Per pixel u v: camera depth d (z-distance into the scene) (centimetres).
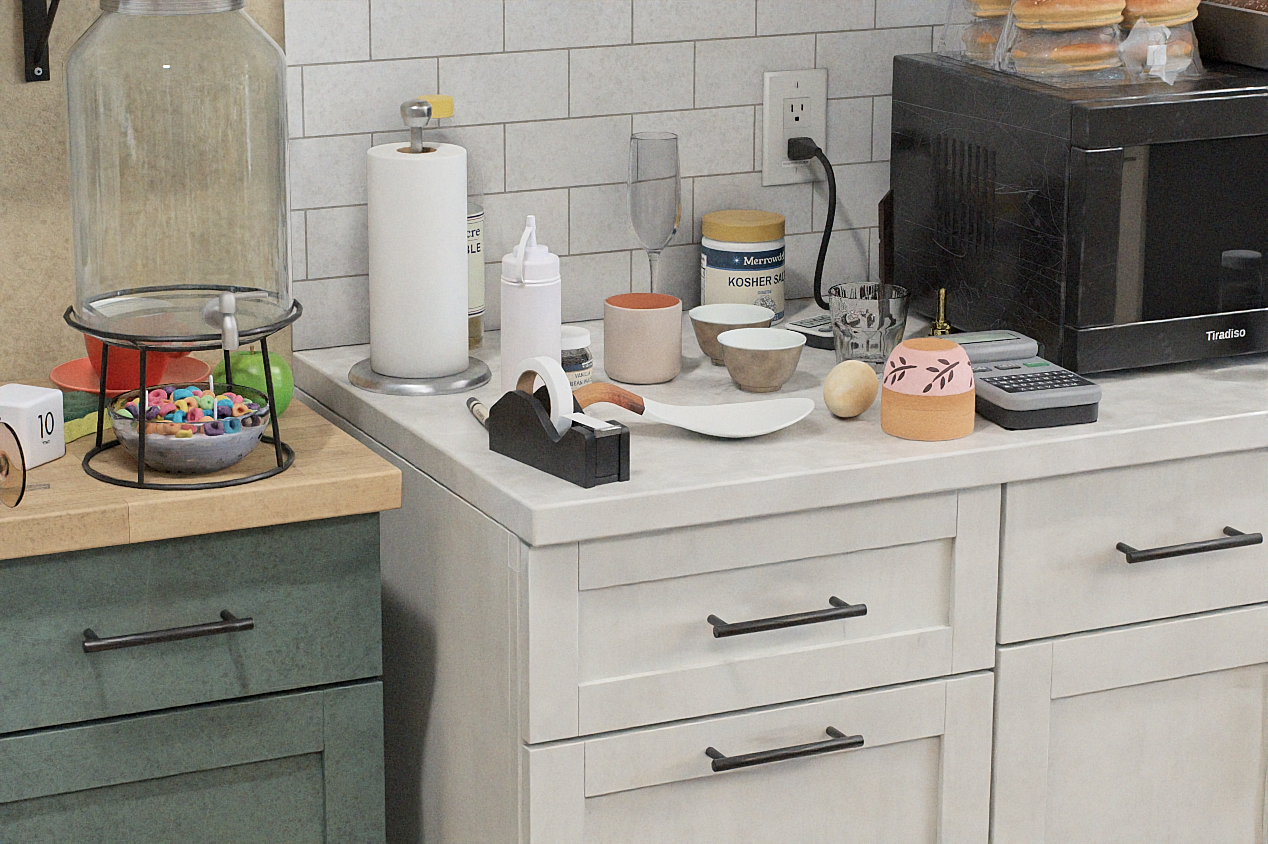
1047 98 308.6
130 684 276.1
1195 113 307.8
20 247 308.7
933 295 333.1
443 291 306.0
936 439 289.7
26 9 302.5
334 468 280.1
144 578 274.2
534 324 294.6
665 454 285.1
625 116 333.7
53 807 276.6
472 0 322.7
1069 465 292.4
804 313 341.9
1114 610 301.0
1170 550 297.1
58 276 311.1
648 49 333.0
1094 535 297.8
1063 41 317.6
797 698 287.3
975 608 293.7
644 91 334.0
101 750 276.4
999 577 294.9
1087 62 316.8
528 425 280.1
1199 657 307.2
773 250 333.5
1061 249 309.2
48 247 310.0
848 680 289.3
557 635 274.4
